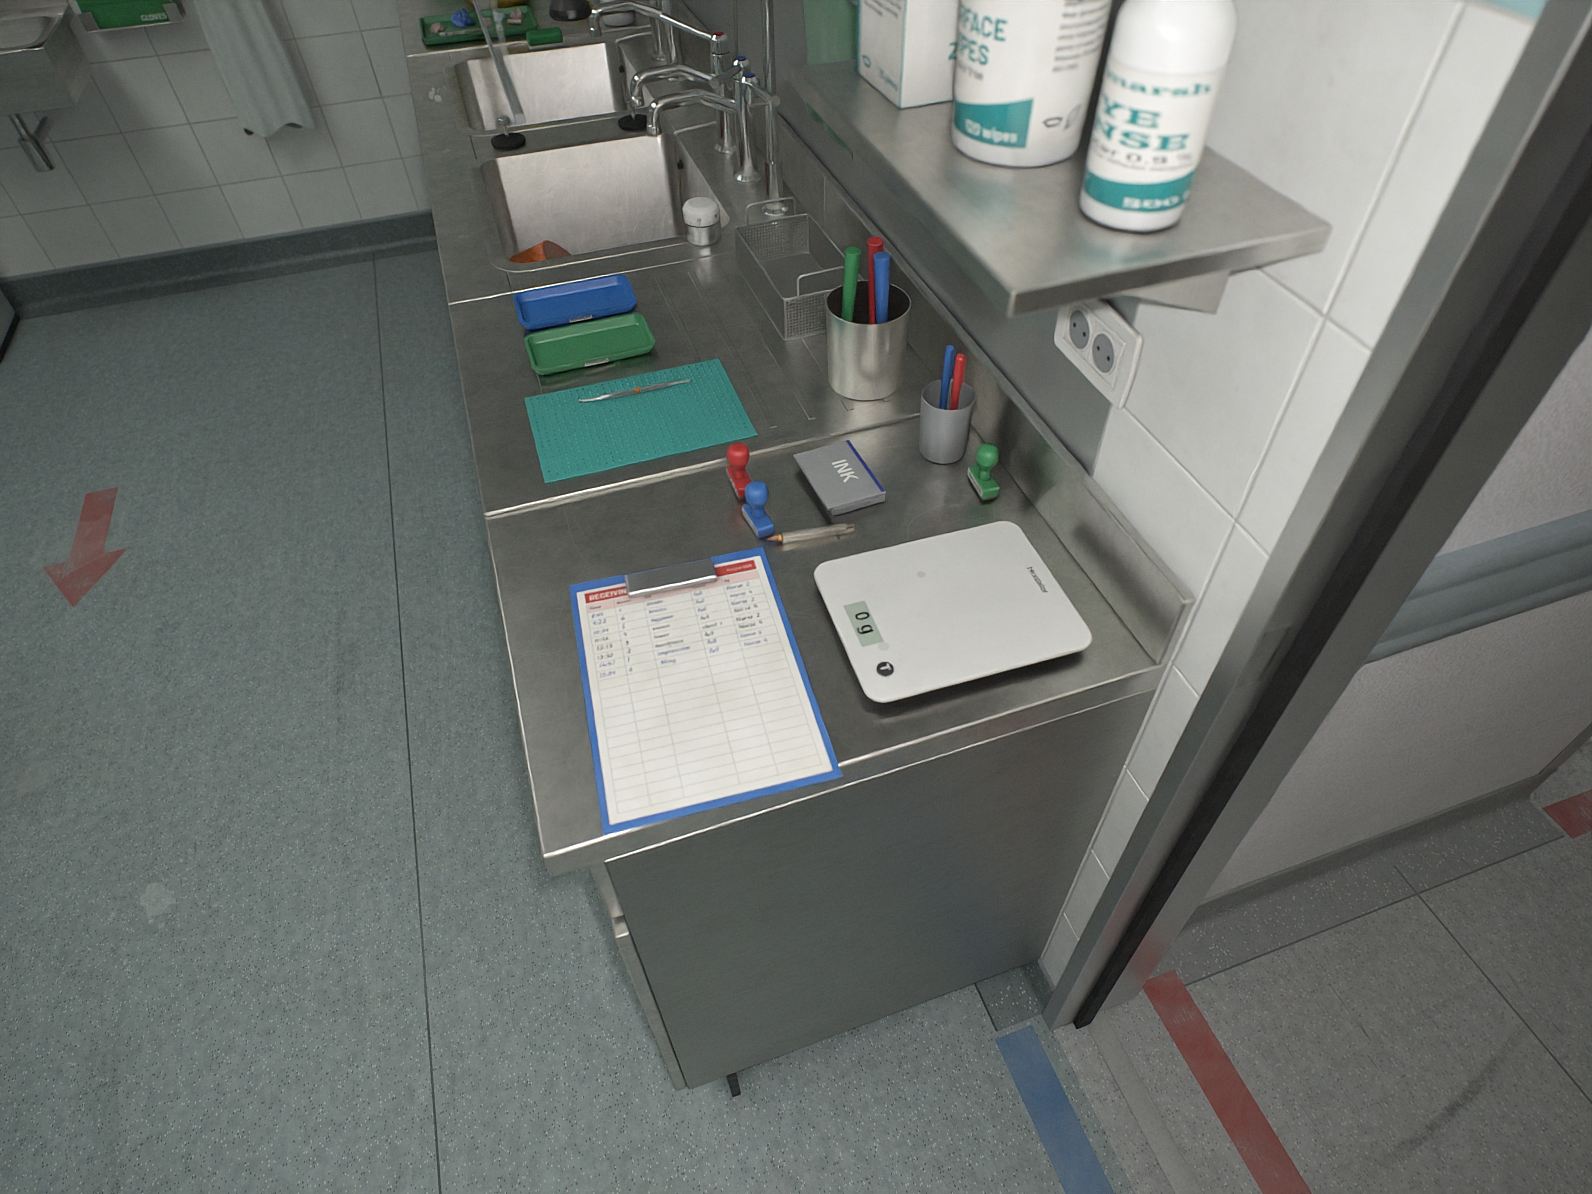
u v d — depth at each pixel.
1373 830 1.665
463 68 2.227
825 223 1.588
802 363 1.348
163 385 2.905
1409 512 0.749
